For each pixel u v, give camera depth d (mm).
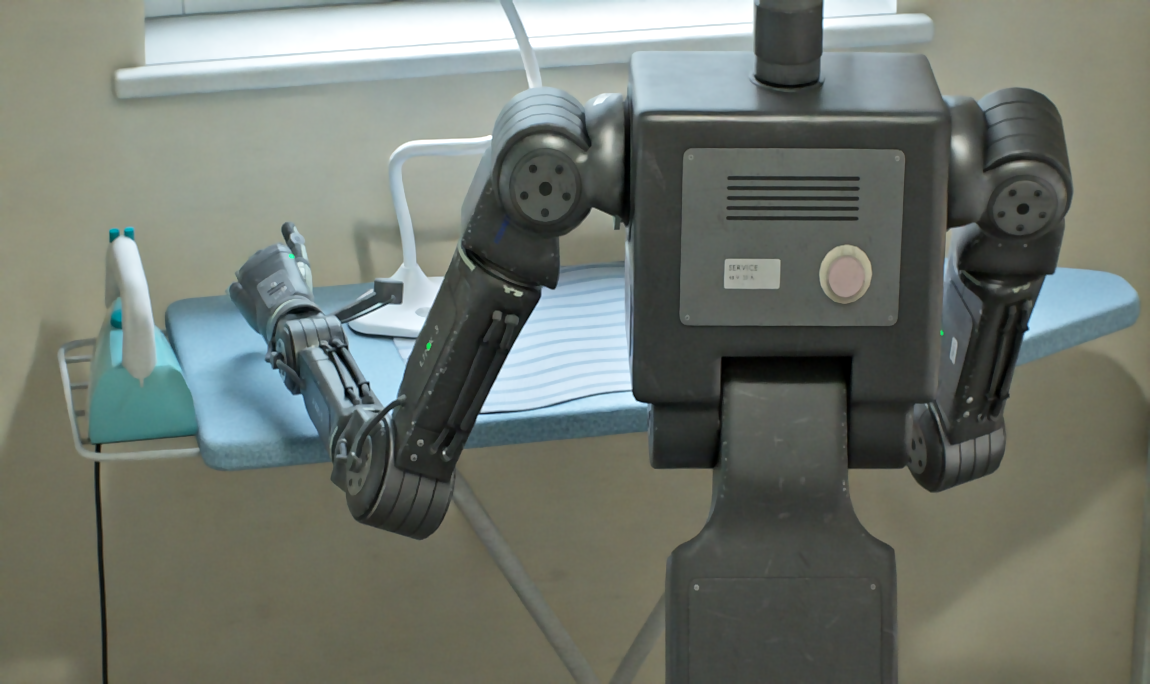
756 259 2887
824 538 2947
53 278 3715
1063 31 3919
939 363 2934
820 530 2948
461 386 3023
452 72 3716
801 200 2871
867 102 2876
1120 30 3937
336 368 3272
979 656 4168
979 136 2934
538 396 3468
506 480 3931
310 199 3759
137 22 3644
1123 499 4146
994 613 4153
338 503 3888
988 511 4104
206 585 3881
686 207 2871
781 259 2888
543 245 2958
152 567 3857
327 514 3889
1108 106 3965
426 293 3649
